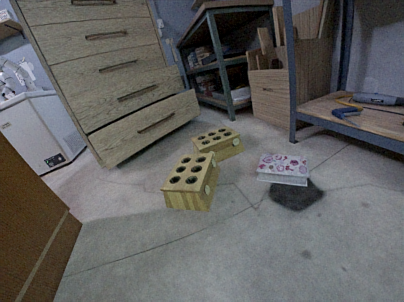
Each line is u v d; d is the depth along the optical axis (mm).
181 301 279
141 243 445
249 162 697
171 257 386
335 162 525
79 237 505
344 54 626
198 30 1224
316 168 534
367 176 417
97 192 779
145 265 374
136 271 361
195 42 1738
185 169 596
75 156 1588
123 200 669
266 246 351
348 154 537
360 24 505
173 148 1037
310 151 634
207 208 507
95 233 513
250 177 609
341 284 223
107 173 961
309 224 362
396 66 452
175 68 1182
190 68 1837
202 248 394
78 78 818
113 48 929
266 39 901
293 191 480
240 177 626
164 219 523
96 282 340
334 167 506
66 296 308
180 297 287
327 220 351
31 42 589
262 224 413
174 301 281
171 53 1839
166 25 1657
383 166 423
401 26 385
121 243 456
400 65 438
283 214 419
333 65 715
